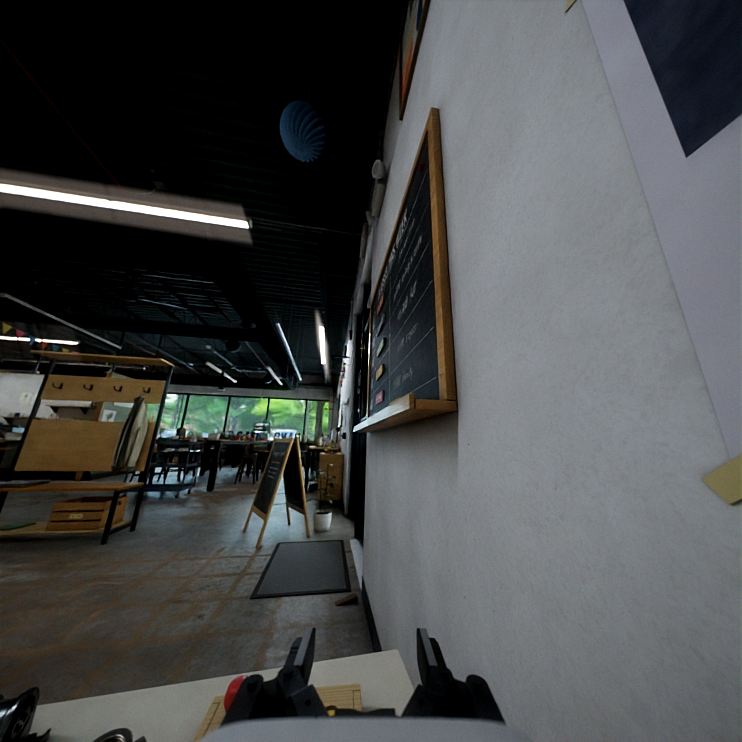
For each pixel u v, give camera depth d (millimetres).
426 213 796
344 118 2592
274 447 2933
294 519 3120
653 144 230
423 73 1000
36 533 2230
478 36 574
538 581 321
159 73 2301
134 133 2279
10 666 1047
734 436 173
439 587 582
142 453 2789
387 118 1875
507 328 411
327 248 4270
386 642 979
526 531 345
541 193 359
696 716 183
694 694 184
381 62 2206
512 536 370
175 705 392
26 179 3267
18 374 6532
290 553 2149
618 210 257
